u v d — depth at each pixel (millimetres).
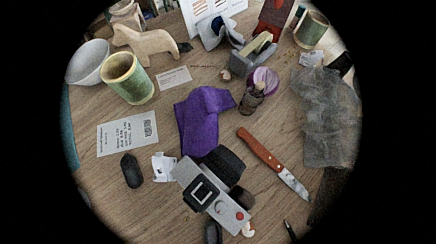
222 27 341
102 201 235
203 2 342
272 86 275
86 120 300
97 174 255
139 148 278
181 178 187
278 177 257
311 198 237
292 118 303
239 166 207
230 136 288
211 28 368
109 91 330
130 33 261
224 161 203
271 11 326
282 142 283
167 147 279
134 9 326
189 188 168
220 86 334
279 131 292
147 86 292
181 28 417
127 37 265
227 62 362
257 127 295
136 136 287
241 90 330
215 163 204
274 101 319
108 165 263
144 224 224
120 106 314
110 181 251
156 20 437
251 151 276
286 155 273
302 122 300
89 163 263
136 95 279
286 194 245
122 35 257
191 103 282
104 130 291
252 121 300
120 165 253
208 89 283
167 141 284
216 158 209
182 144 279
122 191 245
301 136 287
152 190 248
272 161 257
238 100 320
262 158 259
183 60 365
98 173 256
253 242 214
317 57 329
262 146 266
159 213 233
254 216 232
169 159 263
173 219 230
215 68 354
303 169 262
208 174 198
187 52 376
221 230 214
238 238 218
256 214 233
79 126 294
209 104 275
